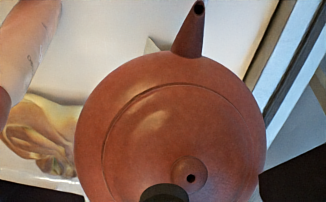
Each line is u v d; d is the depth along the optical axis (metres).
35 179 0.550
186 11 0.373
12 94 0.245
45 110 0.411
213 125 0.134
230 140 0.136
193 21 0.140
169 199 0.059
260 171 0.159
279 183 0.130
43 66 0.412
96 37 0.390
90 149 0.145
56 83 0.429
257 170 0.156
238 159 0.138
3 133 0.419
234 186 0.139
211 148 0.133
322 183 0.099
